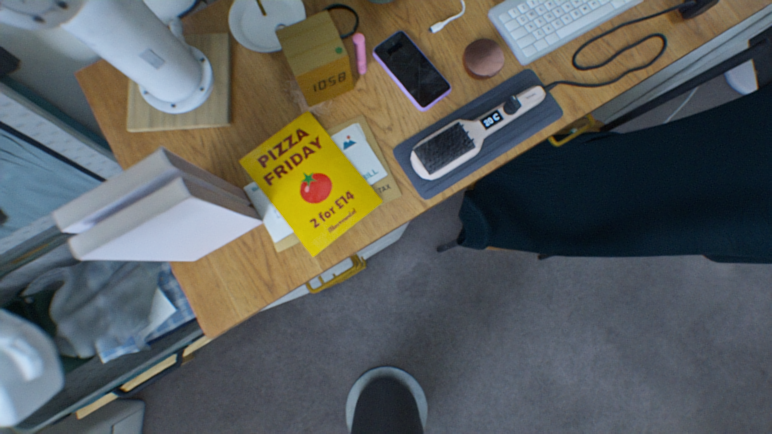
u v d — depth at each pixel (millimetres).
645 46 550
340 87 512
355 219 495
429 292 1221
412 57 534
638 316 1215
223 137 519
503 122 497
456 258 1241
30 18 261
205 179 382
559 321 1210
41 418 656
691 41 552
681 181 600
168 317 699
